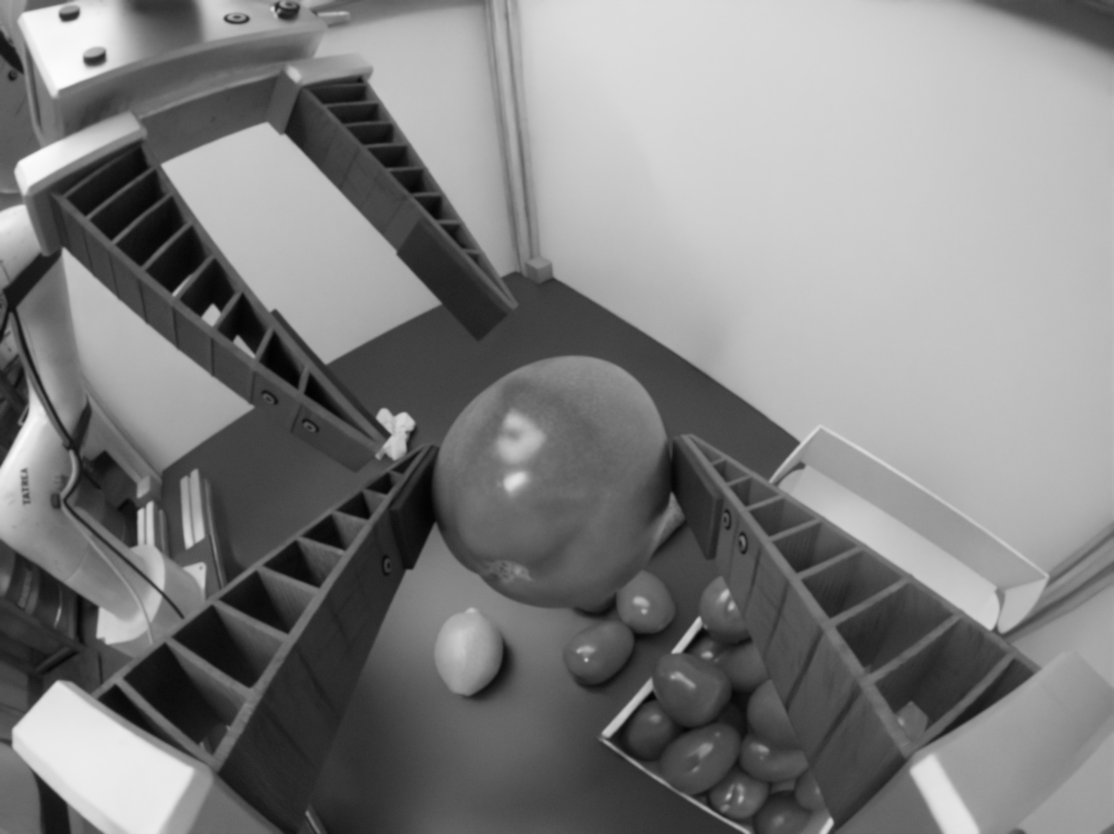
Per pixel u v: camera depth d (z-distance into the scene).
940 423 0.343
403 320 0.771
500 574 0.087
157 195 0.054
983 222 0.219
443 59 0.510
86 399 0.248
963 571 0.221
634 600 0.373
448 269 0.100
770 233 0.423
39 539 0.164
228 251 0.485
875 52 0.209
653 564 0.446
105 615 0.263
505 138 0.644
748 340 0.534
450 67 0.526
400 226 0.099
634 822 0.266
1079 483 0.202
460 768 0.308
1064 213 0.146
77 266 0.308
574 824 0.268
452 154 0.633
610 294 0.726
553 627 0.406
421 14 0.436
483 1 0.465
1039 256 0.184
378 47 0.439
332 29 0.378
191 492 0.490
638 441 0.086
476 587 0.439
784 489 0.300
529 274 0.832
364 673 0.370
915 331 0.331
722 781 0.250
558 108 0.563
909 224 0.284
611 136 0.522
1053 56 0.085
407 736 0.327
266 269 0.545
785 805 0.218
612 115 0.497
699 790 0.230
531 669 0.377
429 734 0.330
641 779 0.295
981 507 0.322
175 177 0.364
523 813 0.277
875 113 0.249
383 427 0.073
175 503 0.515
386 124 0.096
